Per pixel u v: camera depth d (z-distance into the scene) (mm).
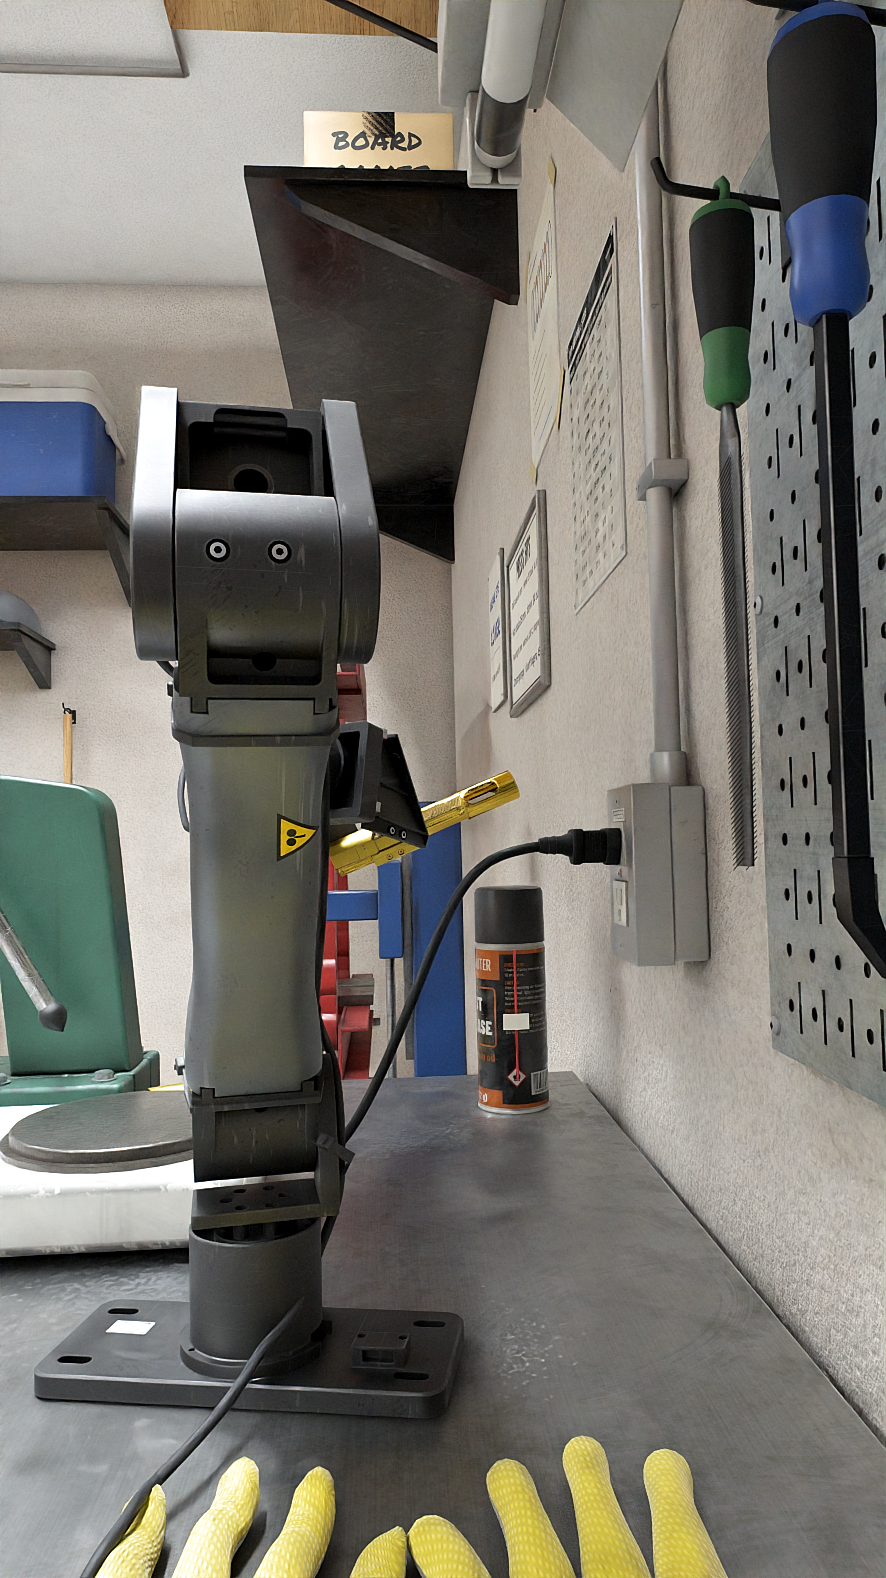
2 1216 586
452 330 1826
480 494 2034
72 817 915
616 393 854
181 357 2887
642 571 790
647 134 692
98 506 2478
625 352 830
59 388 2510
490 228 1428
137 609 349
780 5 345
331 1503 354
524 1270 575
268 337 2908
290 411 424
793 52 334
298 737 383
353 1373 445
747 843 425
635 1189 704
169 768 2823
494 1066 912
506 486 1618
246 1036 445
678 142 675
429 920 1373
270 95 2176
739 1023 591
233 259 2779
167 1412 439
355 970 2829
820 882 433
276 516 360
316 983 512
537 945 924
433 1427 423
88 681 2820
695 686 662
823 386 336
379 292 1694
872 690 383
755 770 558
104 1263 599
